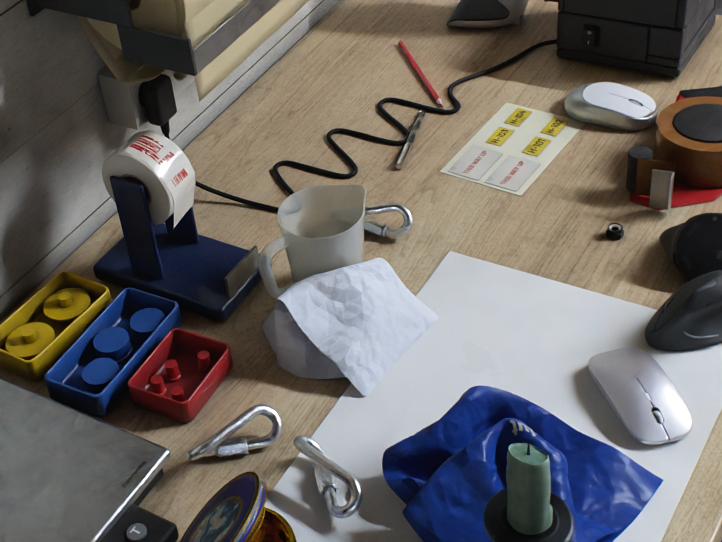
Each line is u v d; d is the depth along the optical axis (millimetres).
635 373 1135
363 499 1092
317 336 1202
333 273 1229
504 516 841
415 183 1448
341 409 1179
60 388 1220
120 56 1297
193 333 1249
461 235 1362
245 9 1248
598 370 1151
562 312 1244
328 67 1680
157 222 1298
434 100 1581
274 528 1069
